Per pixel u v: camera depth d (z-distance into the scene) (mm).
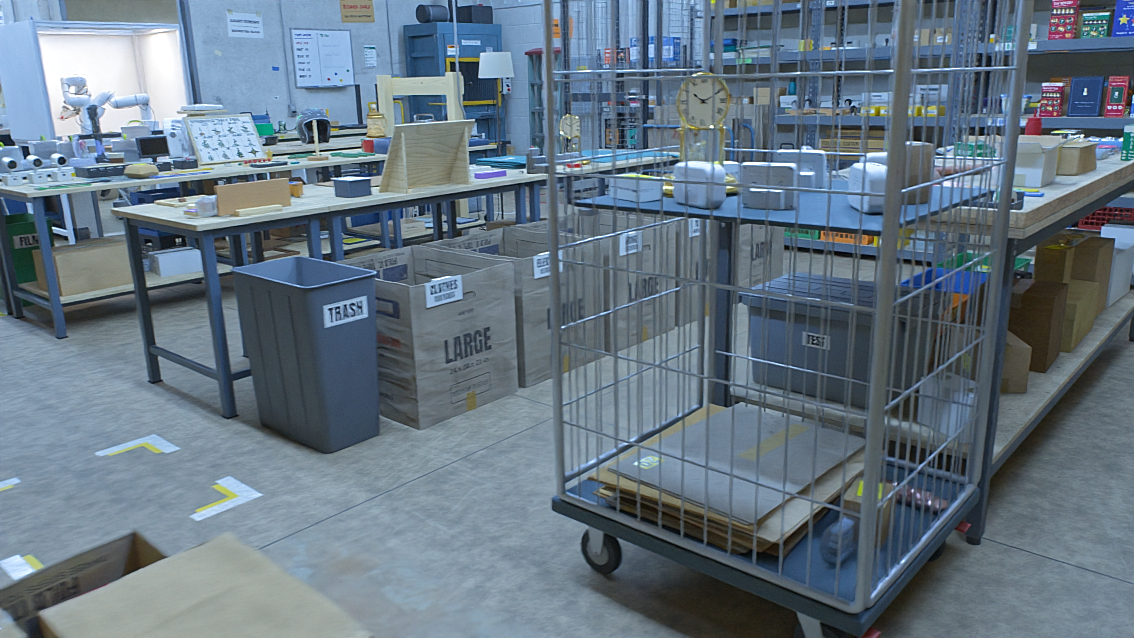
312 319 2814
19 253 5058
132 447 3065
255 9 8248
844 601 1672
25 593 1278
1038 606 2022
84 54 7115
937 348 1760
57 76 6995
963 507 2068
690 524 1972
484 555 2306
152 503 2648
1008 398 2650
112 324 4694
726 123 6341
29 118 6445
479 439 3053
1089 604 2025
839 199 1865
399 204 3763
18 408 3479
